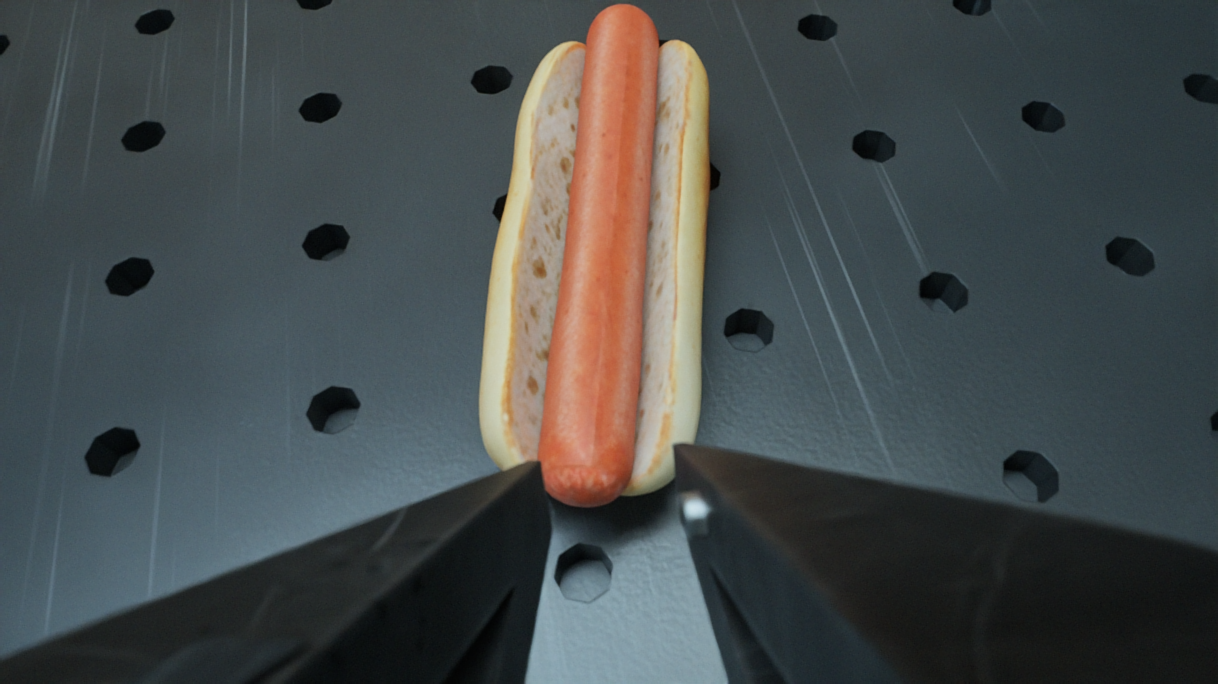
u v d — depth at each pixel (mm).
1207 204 230
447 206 235
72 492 195
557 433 160
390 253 227
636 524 189
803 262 223
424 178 240
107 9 278
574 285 180
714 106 252
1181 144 241
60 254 229
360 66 263
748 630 77
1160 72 255
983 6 277
